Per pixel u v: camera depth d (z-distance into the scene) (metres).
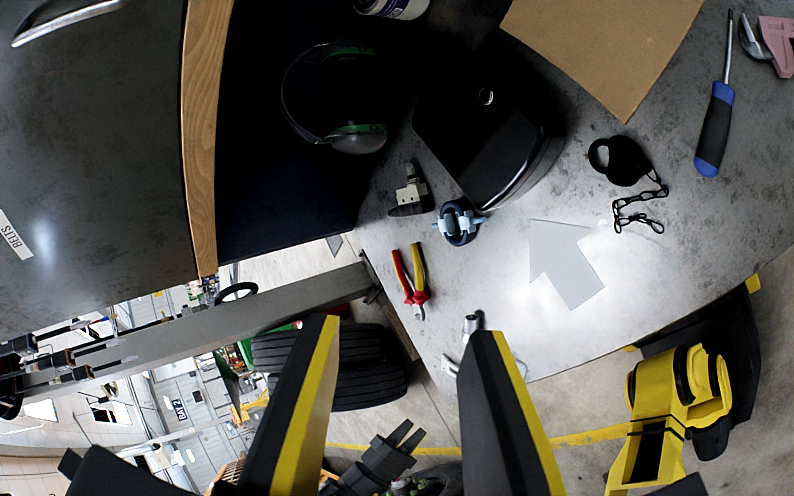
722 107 0.187
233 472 6.036
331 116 0.820
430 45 0.507
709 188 0.242
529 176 0.389
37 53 0.113
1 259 0.215
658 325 0.324
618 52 0.277
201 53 0.249
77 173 0.252
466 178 0.443
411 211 0.627
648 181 0.305
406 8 0.454
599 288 0.389
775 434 0.460
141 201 0.364
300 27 0.562
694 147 0.245
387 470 0.563
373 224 0.784
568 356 0.448
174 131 0.312
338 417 4.475
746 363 0.572
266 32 0.532
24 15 0.070
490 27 0.408
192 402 15.726
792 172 0.141
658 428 0.471
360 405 1.942
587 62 0.314
